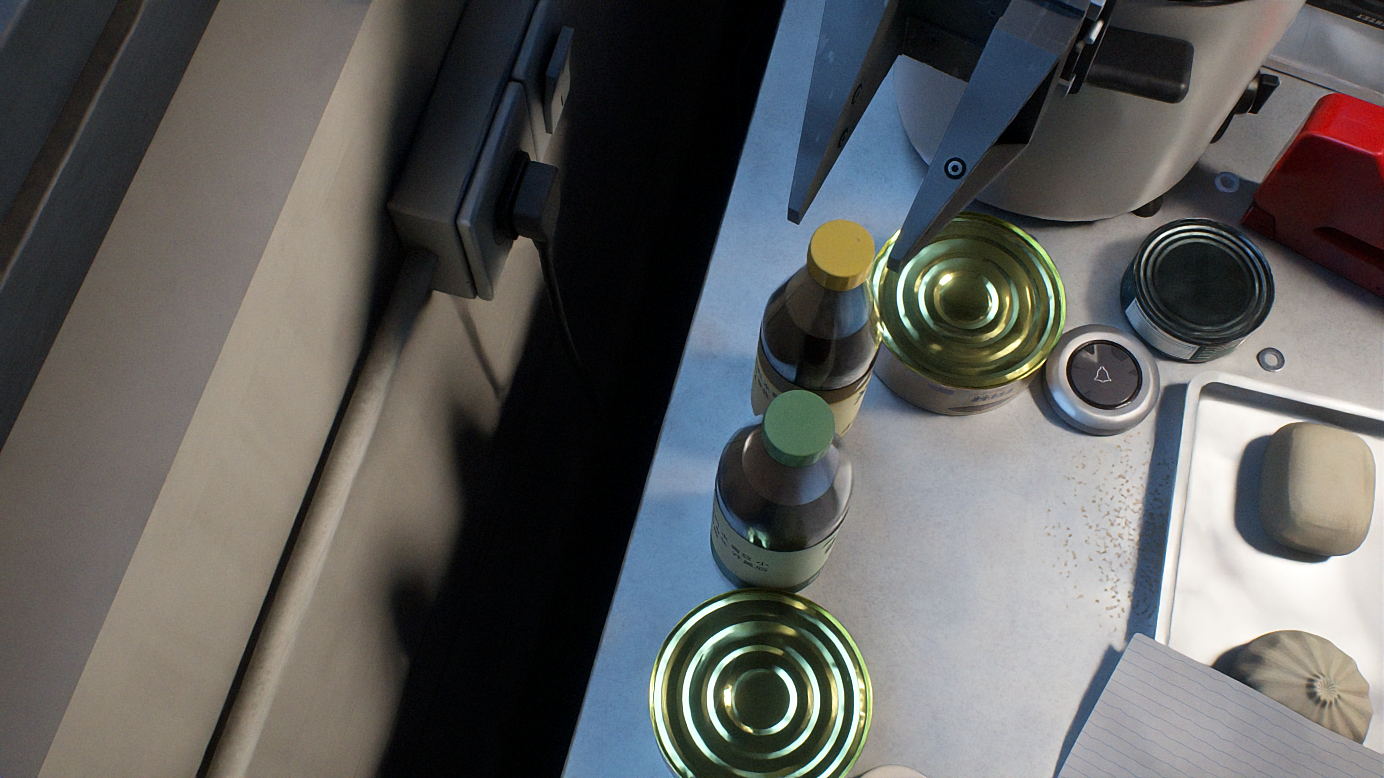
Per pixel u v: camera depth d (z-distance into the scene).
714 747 0.694
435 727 1.028
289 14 0.553
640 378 1.684
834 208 0.865
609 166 1.174
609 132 1.136
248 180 0.523
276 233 0.519
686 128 1.607
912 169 0.877
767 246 0.854
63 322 0.498
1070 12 0.464
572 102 0.970
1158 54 0.660
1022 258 0.804
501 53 0.664
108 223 0.511
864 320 0.669
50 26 0.460
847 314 0.670
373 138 0.596
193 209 0.518
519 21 0.671
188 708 0.547
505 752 1.390
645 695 0.746
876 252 0.854
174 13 0.521
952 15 0.504
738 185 0.871
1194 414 0.793
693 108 1.626
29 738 0.442
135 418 0.485
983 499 0.792
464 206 0.632
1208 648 0.757
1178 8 0.648
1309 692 0.700
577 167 1.042
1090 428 0.800
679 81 1.459
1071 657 0.758
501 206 0.661
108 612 0.459
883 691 0.749
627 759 0.733
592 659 1.550
